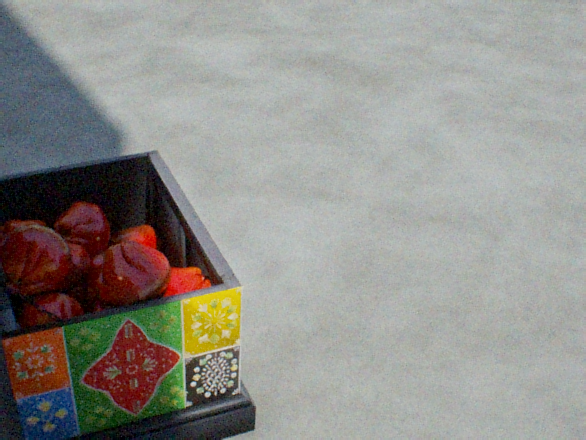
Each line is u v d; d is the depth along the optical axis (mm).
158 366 951
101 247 1113
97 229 1101
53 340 865
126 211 1225
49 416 921
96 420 956
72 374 902
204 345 965
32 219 1162
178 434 1006
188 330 941
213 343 969
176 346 946
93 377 917
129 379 943
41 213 1163
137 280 890
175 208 1092
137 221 1243
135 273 893
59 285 921
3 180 1109
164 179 1133
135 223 1244
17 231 900
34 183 1133
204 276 1012
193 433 1017
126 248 910
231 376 1014
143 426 983
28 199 1142
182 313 922
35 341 855
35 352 863
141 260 903
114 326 891
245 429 1056
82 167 1153
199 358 973
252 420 1051
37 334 851
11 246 890
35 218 1163
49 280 899
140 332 911
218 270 962
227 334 971
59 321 866
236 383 1025
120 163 1176
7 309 877
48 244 892
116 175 1184
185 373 977
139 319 900
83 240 1097
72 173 1151
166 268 922
